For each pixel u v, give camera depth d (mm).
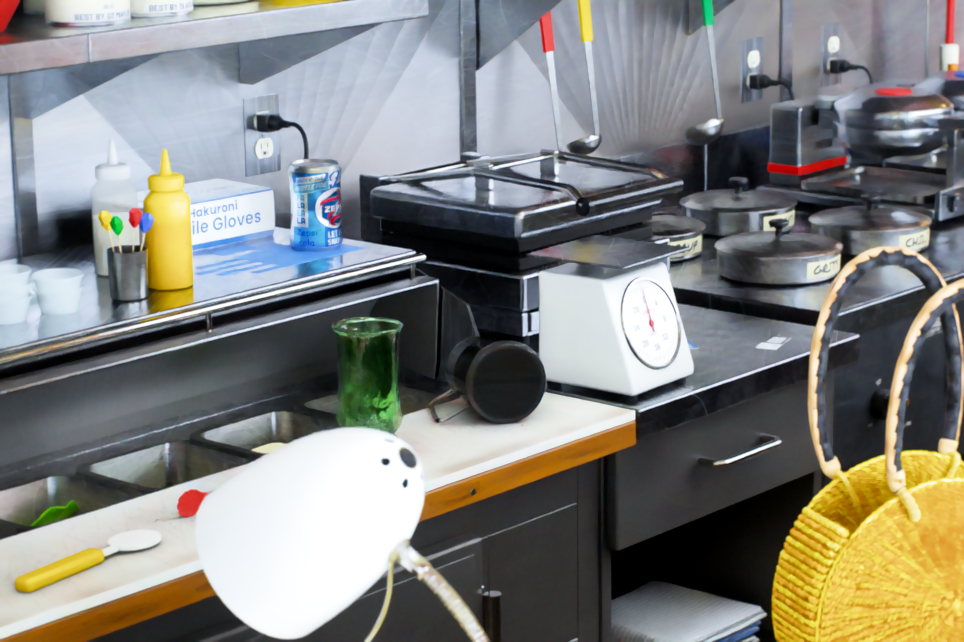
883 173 4409
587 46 3968
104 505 2826
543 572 3076
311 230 3257
